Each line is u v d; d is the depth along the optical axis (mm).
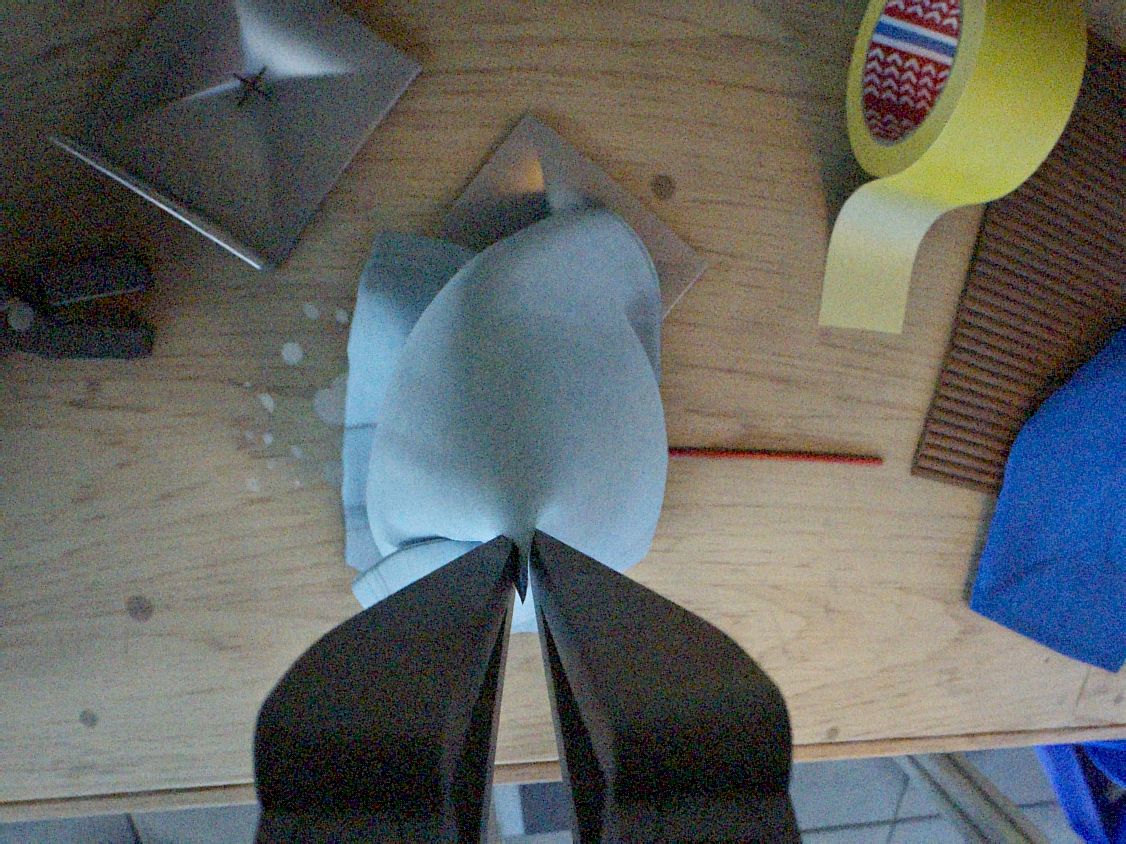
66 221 165
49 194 158
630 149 203
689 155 209
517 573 131
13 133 143
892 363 268
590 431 166
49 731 257
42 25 127
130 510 224
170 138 160
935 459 293
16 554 217
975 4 138
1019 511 310
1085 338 275
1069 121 218
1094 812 1723
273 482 235
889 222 229
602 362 206
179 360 203
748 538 298
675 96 196
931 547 321
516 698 311
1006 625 356
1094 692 403
